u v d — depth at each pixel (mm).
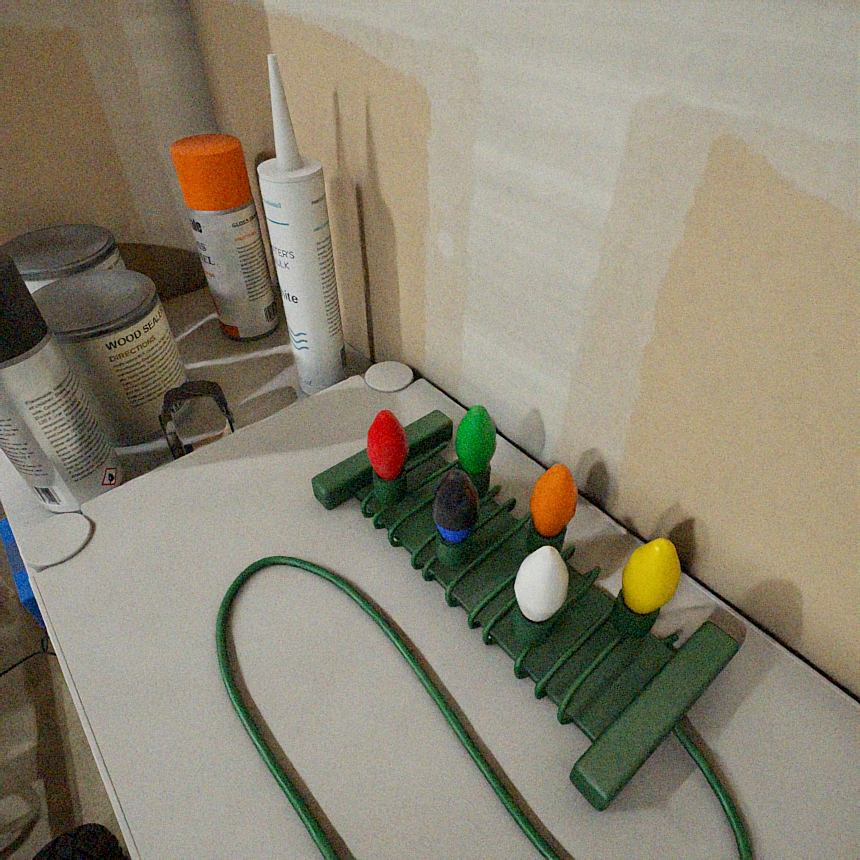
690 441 346
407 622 361
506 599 366
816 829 281
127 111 610
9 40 524
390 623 360
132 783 295
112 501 433
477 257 422
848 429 272
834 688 330
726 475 337
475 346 471
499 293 420
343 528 415
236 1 522
